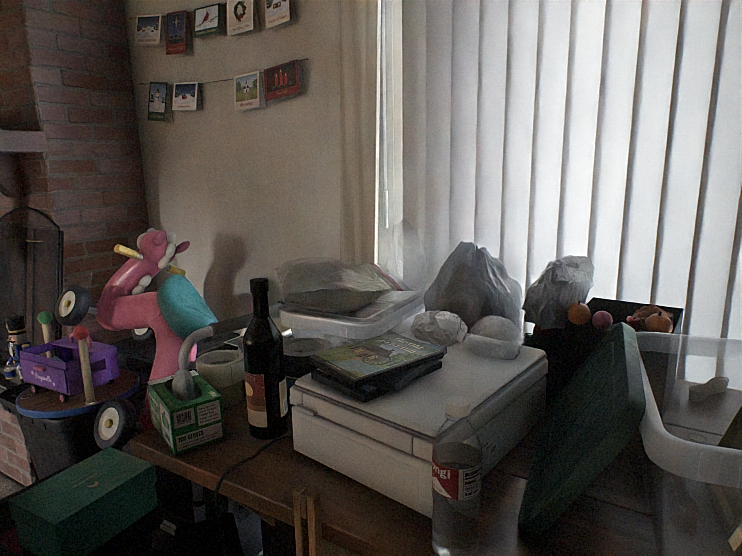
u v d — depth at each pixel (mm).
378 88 1616
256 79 1864
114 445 1489
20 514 1115
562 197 1320
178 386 969
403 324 1638
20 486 2048
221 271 2203
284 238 1981
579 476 630
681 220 1203
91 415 1606
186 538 1177
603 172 1264
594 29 1219
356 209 1710
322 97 1766
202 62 2023
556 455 775
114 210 2243
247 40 1886
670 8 1135
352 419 802
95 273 2198
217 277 2224
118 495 1175
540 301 1044
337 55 1704
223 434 973
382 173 1703
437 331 1021
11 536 1297
